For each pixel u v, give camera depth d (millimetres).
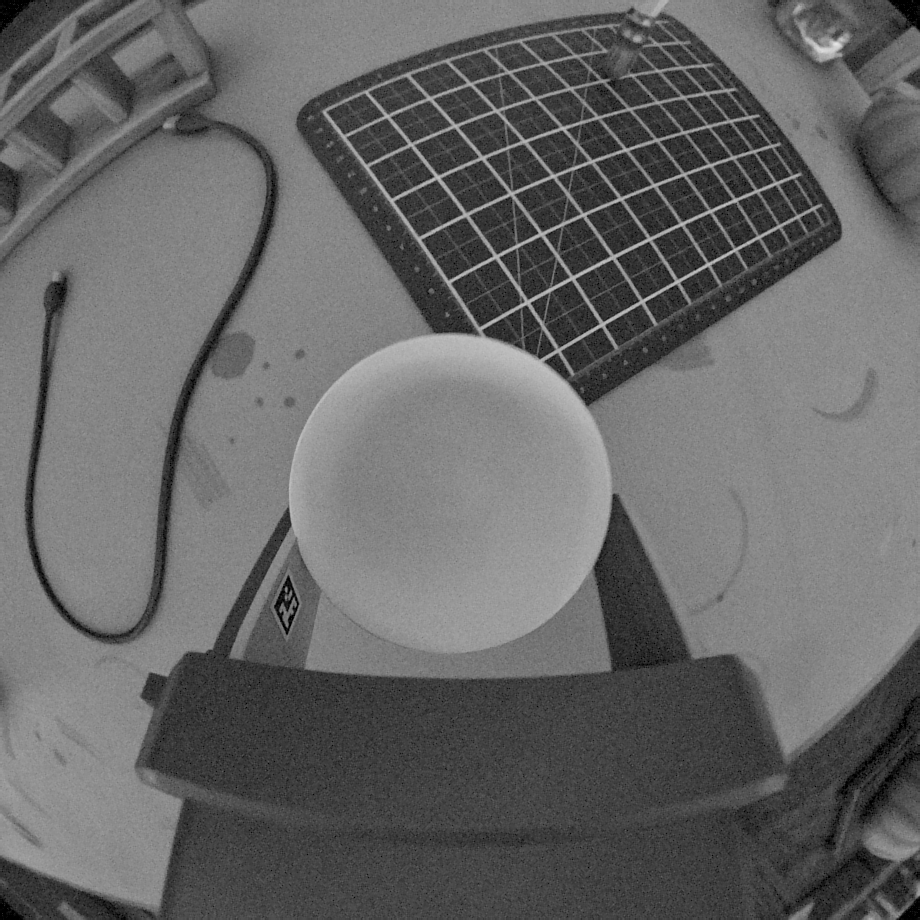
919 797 709
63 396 167
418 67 165
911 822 655
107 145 145
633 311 178
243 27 157
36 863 180
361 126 166
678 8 170
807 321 187
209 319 171
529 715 51
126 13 72
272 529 178
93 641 175
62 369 166
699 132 175
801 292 186
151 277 167
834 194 184
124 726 178
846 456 193
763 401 187
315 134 165
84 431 169
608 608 101
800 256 182
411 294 173
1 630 169
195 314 170
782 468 190
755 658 196
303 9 159
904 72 160
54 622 172
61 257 161
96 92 109
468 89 168
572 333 178
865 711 1069
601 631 188
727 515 189
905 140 122
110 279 165
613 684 53
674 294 179
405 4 163
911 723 1030
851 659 204
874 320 190
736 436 187
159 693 60
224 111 162
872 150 158
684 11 170
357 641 182
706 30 172
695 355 184
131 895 187
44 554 170
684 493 187
